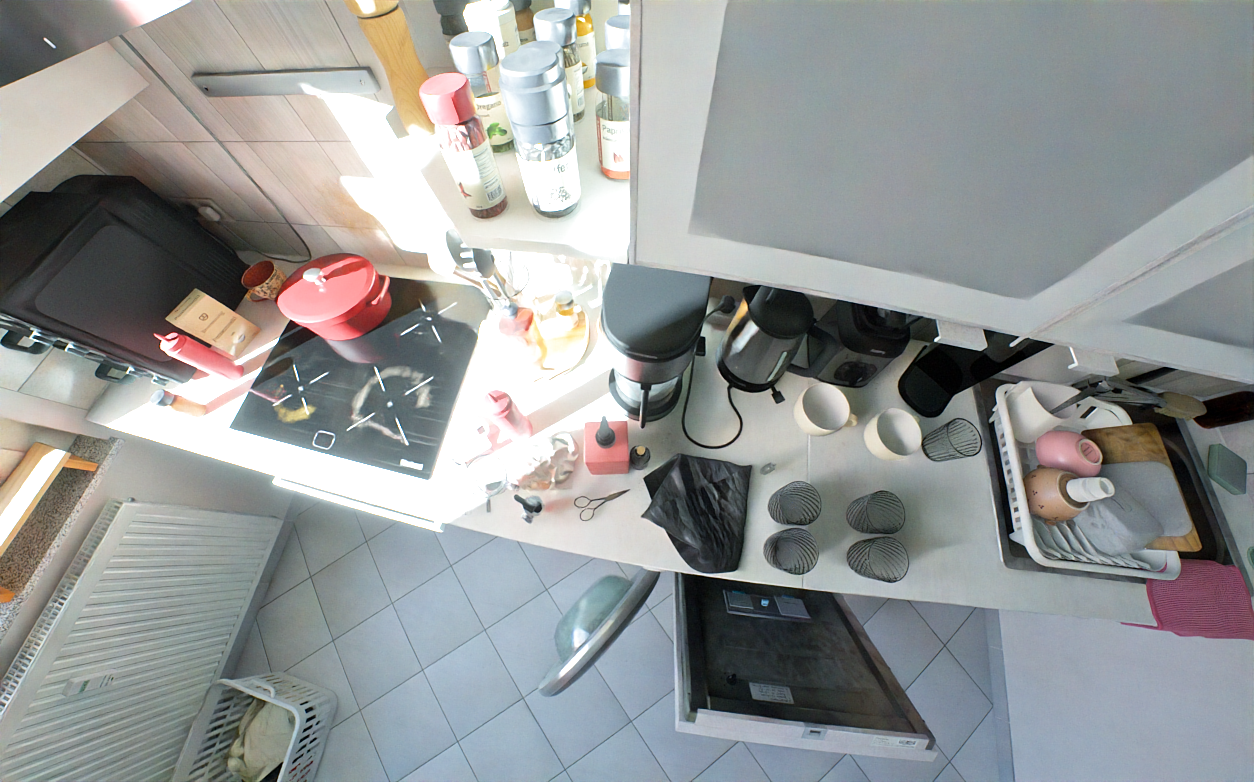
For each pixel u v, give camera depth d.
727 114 0.203
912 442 0.743
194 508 1.068
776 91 0.185
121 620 0.867
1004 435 0.716
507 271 0.791
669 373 0.605
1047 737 1.042
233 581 1.194
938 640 1.357
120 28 0.230
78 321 0.628
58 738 0.741
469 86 0.246
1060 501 0.630
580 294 0.959
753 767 1.202
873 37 0.152
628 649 1.379
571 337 0.894
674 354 0.540
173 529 0.989
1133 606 0.638
